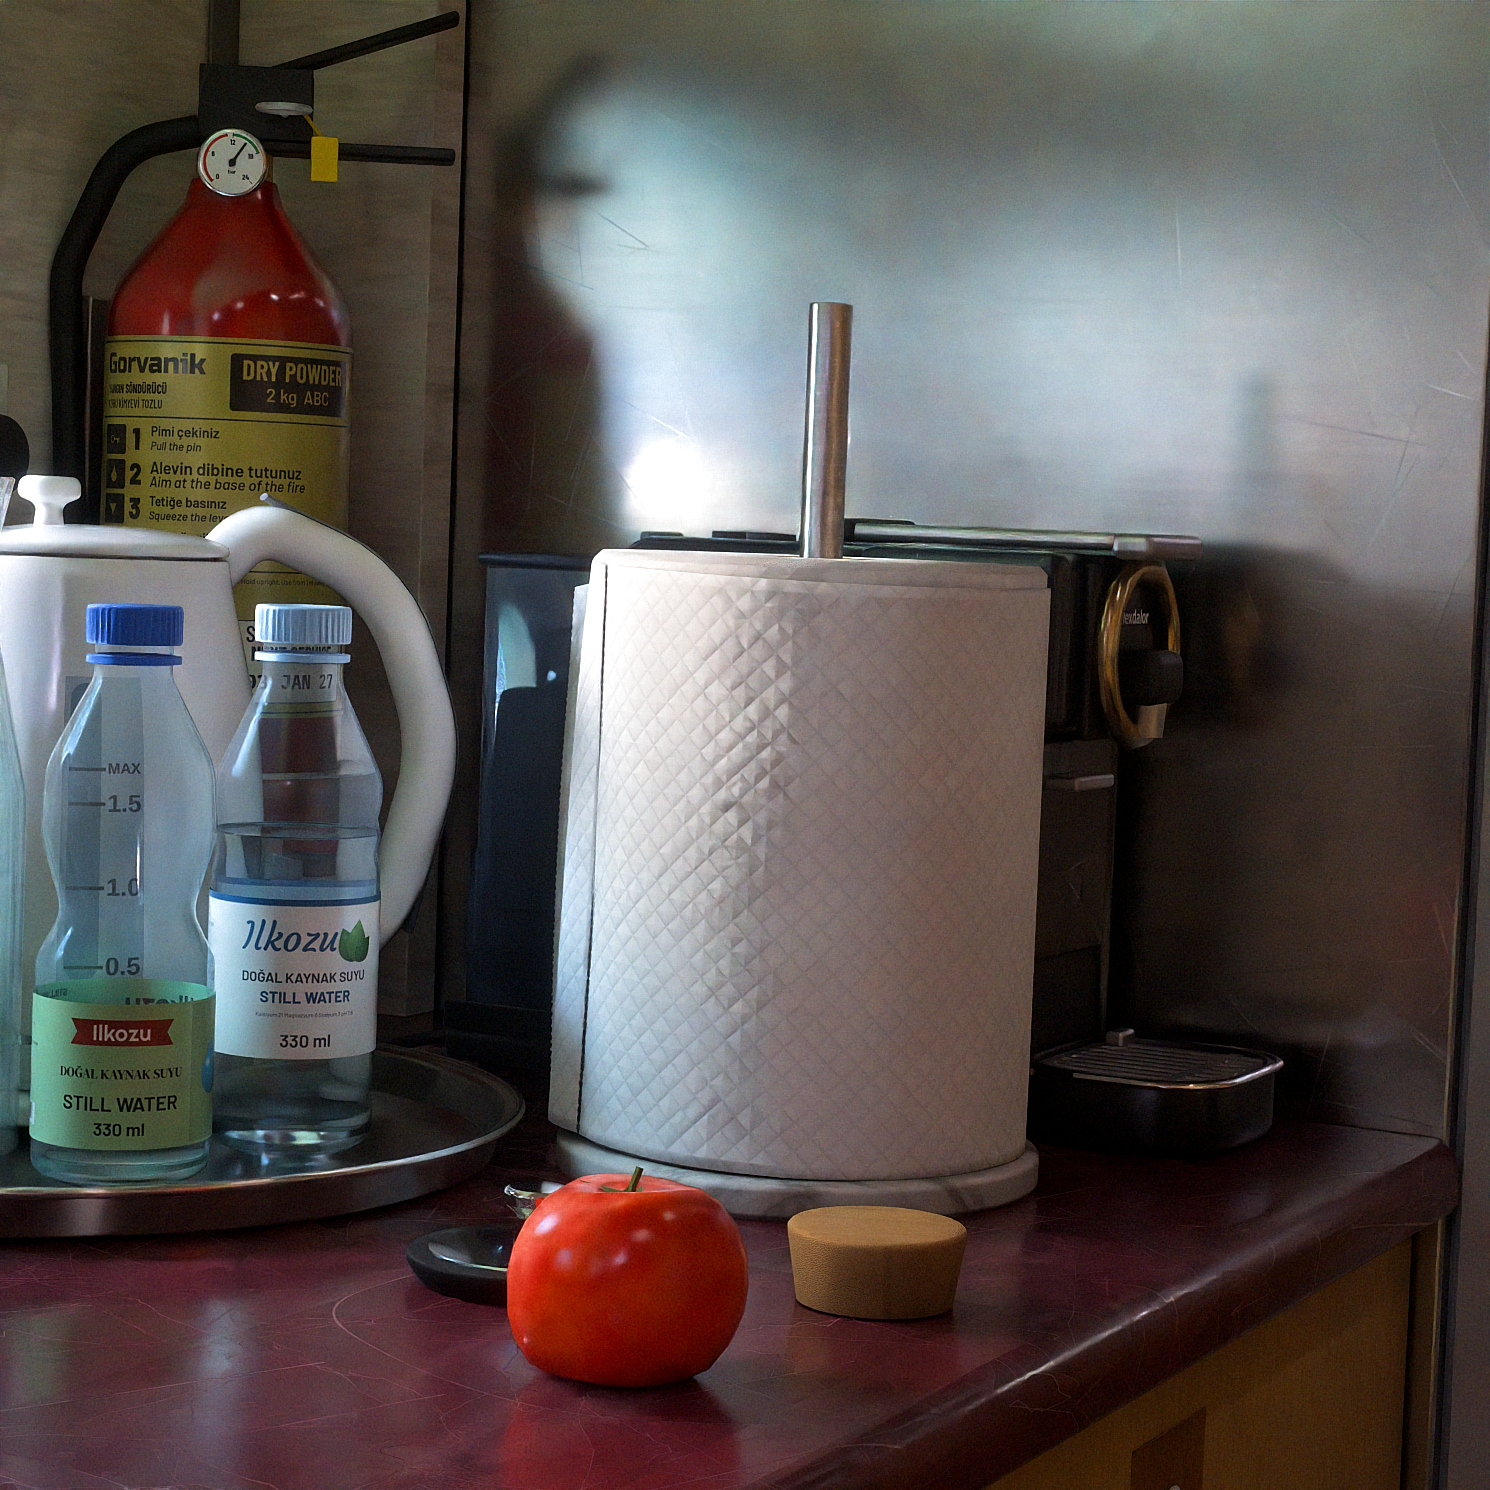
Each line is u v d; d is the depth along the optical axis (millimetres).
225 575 1268
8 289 1439
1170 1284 1060
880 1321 989
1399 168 1327
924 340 1431
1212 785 1375
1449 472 1322
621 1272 884
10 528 1253
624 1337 885
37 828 1208
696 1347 895
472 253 1541
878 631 1112
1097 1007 1381
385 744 1543
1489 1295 1329
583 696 1184
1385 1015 1344
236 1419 858
